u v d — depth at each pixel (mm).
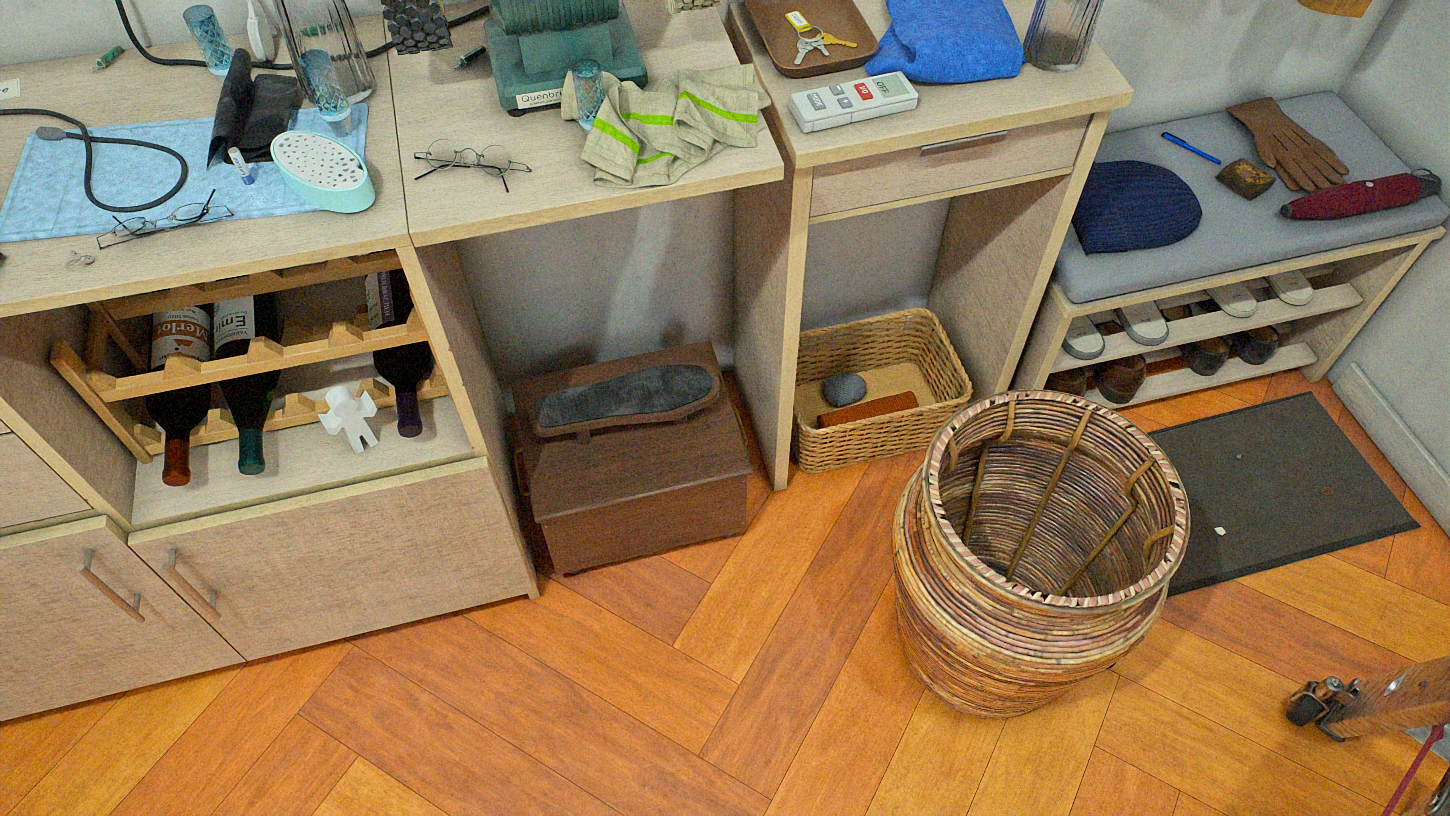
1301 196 1675
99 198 1080
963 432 1425
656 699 1661
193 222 1057
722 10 1400
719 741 1620
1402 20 1708
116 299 1339
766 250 1511
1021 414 1447
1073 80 1286
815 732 1628
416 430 1345
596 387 1618
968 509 1677
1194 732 1625
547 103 1149
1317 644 1710
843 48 1324
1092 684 1671
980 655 1352
